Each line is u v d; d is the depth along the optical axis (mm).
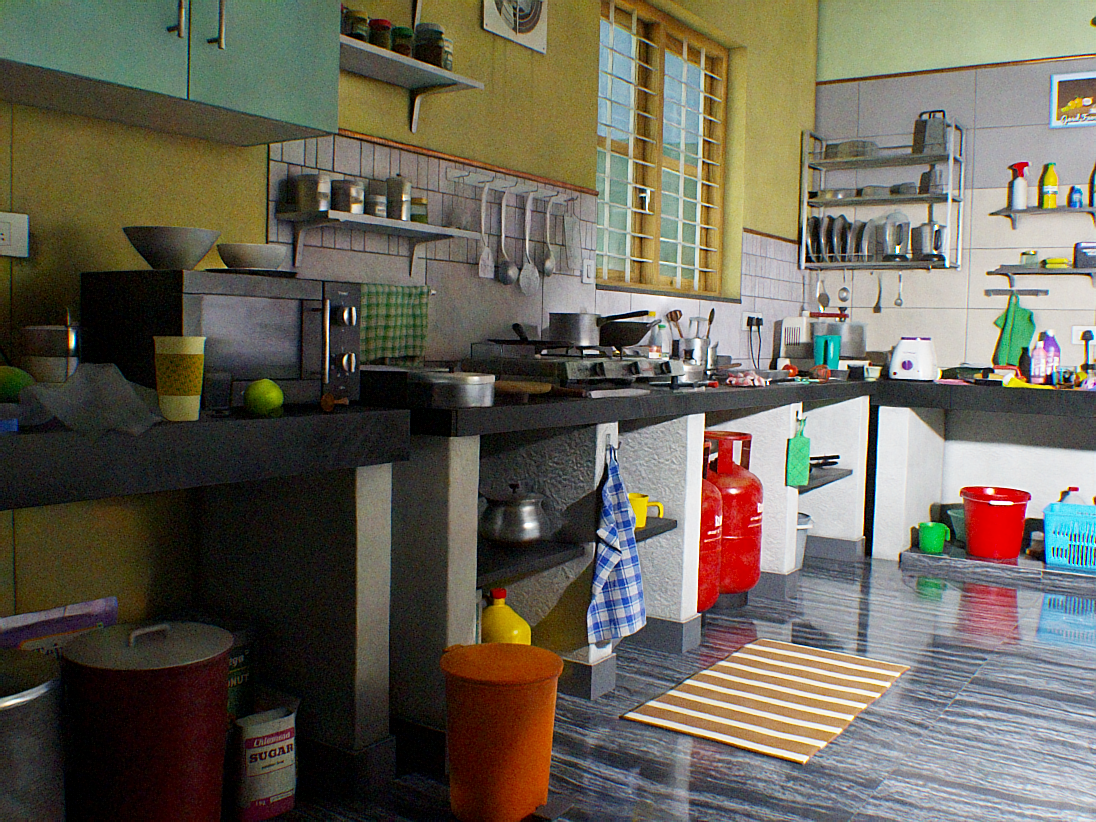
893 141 5350
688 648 3290
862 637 3470
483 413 2309
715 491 3526
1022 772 2365
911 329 5343
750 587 3823
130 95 1930
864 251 5259
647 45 4354
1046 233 4955
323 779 2216
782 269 5292
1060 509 4657
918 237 5301
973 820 2119
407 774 2300
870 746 2518
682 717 2683
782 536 3971
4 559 2043
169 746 1815
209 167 2399
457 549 2306
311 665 2235
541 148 3496
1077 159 4860
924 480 4977
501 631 2762
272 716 2121
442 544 2290
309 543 2221
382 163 2862
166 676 1797
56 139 2082
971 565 4511
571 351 3707
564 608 2854
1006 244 5061
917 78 5265
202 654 1860
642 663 3146
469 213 3190
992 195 5087
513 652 2144
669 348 4320
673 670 3085
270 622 2302
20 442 1504
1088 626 3642
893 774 2352
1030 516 5058
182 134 2320
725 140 4890
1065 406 4271
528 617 2924
